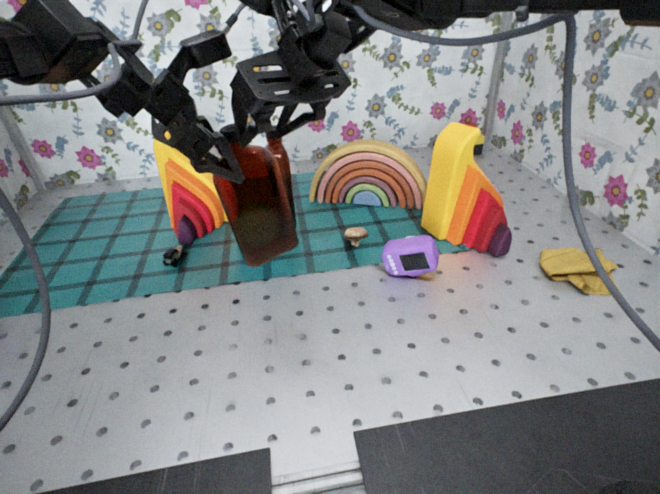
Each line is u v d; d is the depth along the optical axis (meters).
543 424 0.458
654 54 0.695
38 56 0.319
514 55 1.071
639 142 0.742
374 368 0.563
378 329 0.623
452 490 0.405
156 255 0.818
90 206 1.011
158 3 0.938
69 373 0.584
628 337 0.589
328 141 1.180
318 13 0.368
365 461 0.432
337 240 0.832
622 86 0.762
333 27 0.384
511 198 0.945
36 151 1.069
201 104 1.069
